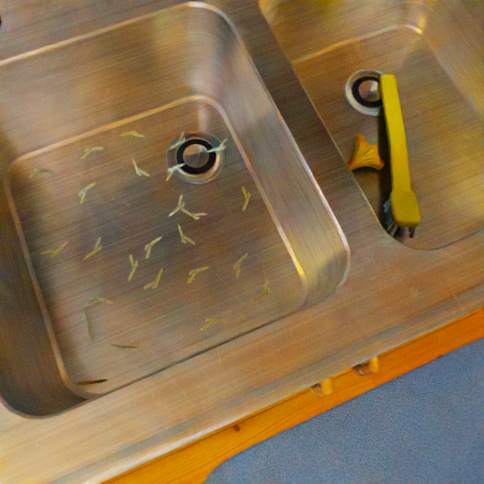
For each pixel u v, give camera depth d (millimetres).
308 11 676
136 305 626
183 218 666
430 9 739
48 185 679
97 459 418
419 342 1349
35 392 505
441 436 1264
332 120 721
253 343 453
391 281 474
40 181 681
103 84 639
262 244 656
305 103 539
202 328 616
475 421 1278
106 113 688
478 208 679
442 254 484
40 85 599
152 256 648
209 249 652
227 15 577
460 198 683
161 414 431
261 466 1234
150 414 431
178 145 702
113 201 673
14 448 420
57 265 642
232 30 574
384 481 1228
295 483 1223
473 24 679
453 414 1283
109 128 710
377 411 1282
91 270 640
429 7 737
